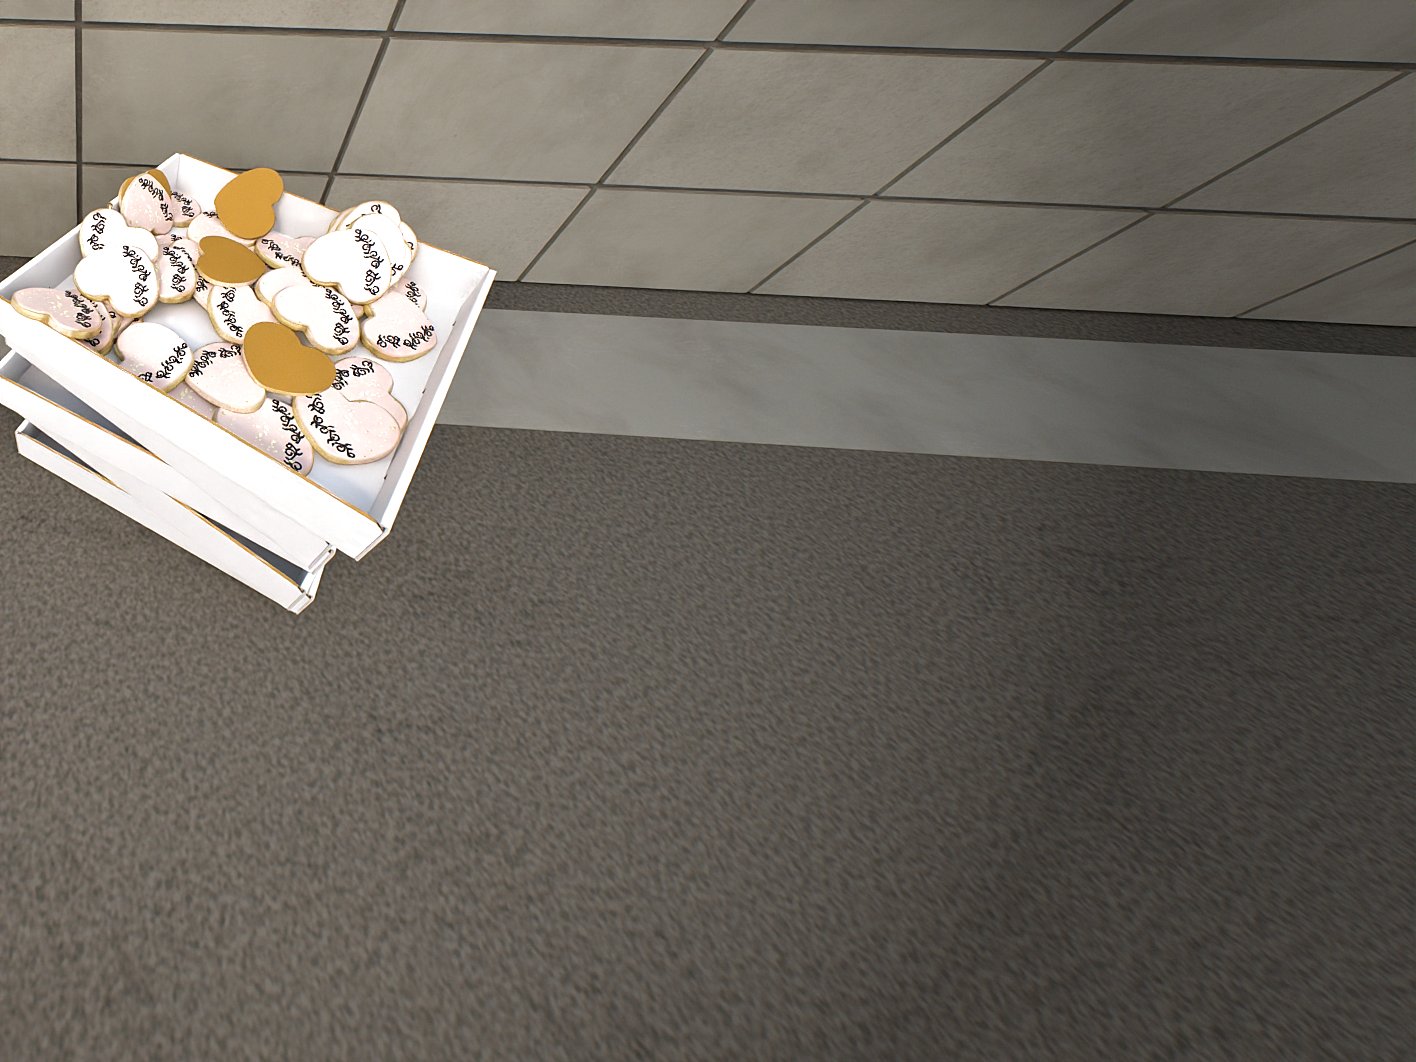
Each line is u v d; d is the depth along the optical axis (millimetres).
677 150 756
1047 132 704
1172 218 780
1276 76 639
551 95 713
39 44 709
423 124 753
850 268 883
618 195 814
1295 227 778
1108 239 813
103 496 657
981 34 628
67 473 671
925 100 685
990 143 719
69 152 824
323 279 556
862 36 638
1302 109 663
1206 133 692
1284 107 663
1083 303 903
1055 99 674
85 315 499
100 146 813
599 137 750
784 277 906
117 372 451
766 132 729
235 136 786
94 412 620
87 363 473
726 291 936
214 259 578
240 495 456
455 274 564
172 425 446
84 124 788
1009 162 737
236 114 761
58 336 477
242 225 633
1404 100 649
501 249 903
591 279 937
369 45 682
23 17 686
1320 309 879
